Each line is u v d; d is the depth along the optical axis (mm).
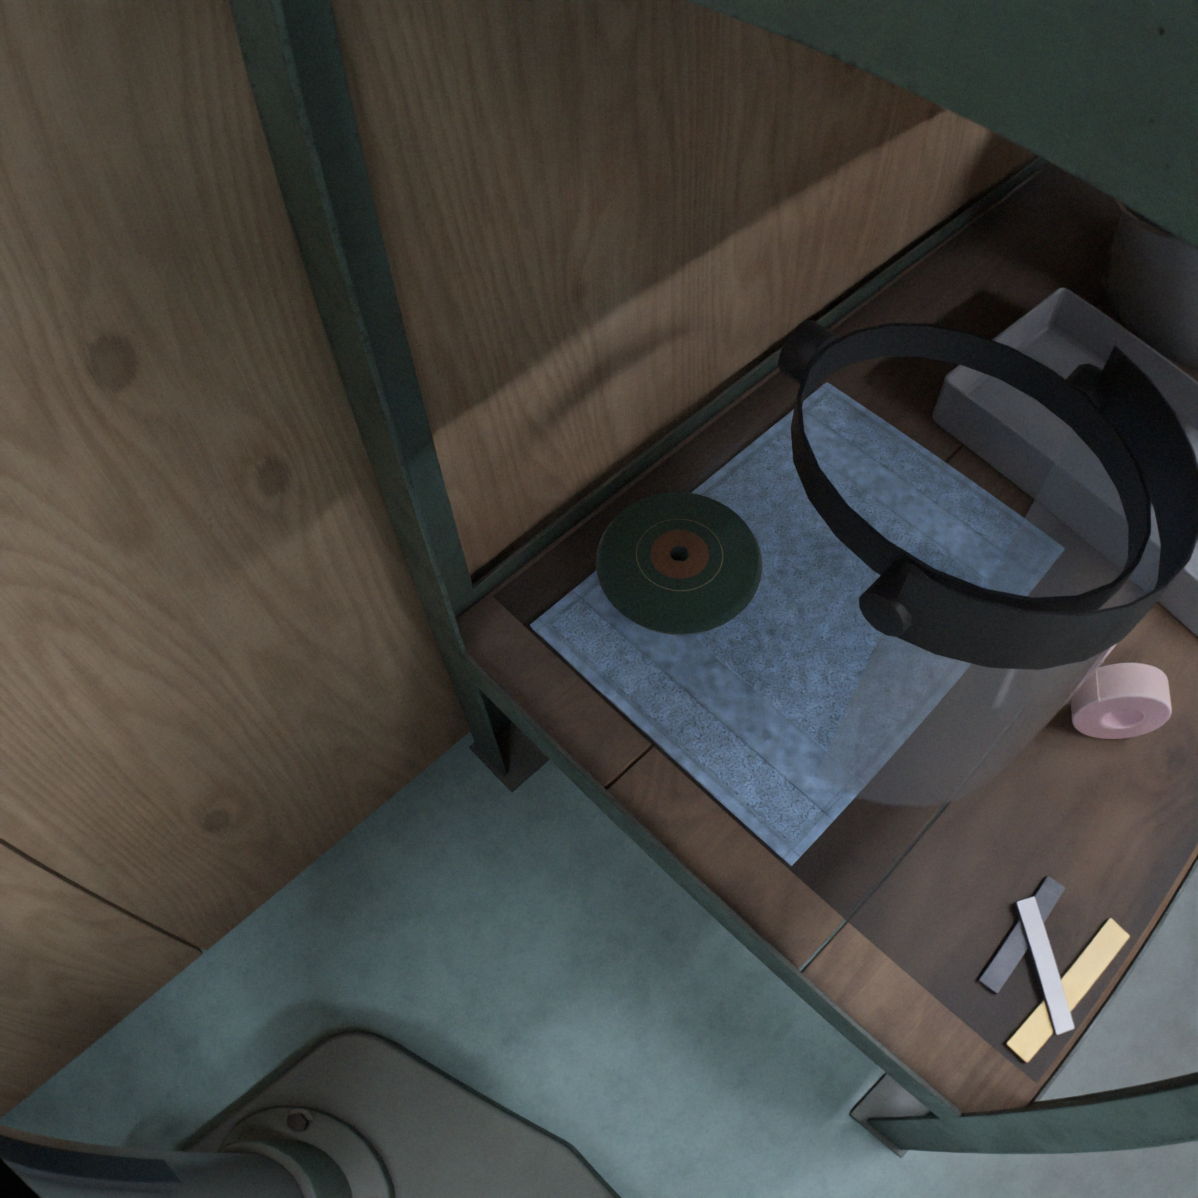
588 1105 671
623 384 667
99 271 324
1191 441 742
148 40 275
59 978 580
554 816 809
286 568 523
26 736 436
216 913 701
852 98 640
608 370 642
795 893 550
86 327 335
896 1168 629
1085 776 582
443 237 454
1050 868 548
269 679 573
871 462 729
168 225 336
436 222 444
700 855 565
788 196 666
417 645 683
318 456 487
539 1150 613
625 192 533
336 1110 628
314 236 355
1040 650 394
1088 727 584
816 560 678
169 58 287
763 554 682
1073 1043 484
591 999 720
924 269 870
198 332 381
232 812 632
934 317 831
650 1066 688
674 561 658
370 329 436
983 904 538
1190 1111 245
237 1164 454
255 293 391
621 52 453
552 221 504
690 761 595
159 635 475
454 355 517
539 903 766
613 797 573
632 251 575
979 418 710
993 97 154
